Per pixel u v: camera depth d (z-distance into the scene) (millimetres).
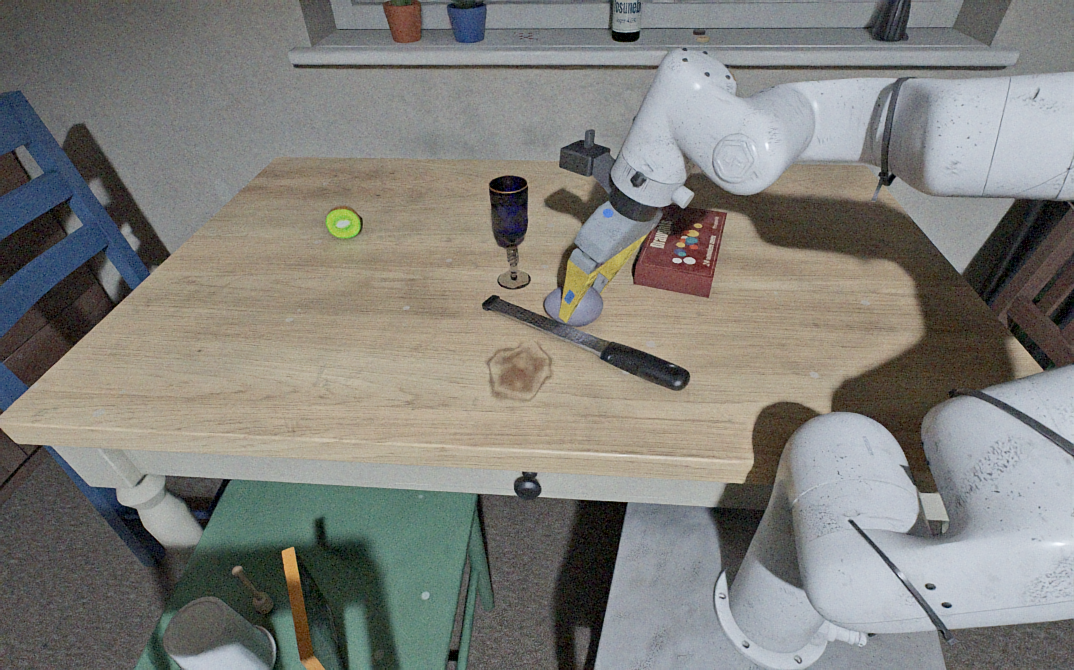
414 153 1344
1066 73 369
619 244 596
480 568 1070
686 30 1240
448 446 607
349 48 1177
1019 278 1085
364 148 1345
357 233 941
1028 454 356
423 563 823
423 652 731
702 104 478
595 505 1403
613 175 577
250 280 854
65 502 1439
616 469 609
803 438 479
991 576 338
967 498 368
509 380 680
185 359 721
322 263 887
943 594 355
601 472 614
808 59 1102
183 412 651
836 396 650
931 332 733
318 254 907
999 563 333
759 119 455
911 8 1196
